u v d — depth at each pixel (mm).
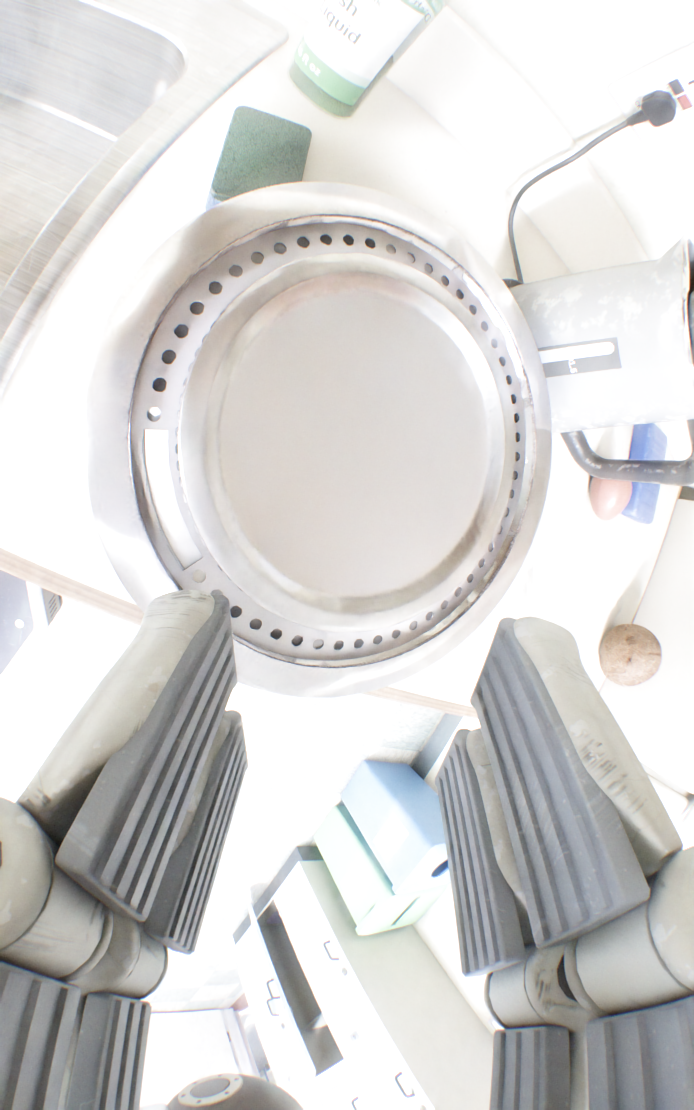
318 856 1643
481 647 456
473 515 253
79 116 270
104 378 146
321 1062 888
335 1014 943
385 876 1278
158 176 216
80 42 172
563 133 236
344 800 1642
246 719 1388
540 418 252
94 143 294
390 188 287
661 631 633
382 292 193
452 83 233
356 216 171
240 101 217
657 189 237
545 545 467
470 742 71
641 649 519
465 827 61
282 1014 1099
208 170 228
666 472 283
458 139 296
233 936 1655
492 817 56
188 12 167
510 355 241
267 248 167
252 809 1499
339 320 189
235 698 1351
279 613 203
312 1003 1193
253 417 184
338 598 223
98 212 205
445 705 454
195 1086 105
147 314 146
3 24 135
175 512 182
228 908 1603
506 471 248
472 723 1686
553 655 52
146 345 150
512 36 169
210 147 223
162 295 147
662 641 624
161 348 160
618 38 126
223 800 65
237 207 148
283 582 205
